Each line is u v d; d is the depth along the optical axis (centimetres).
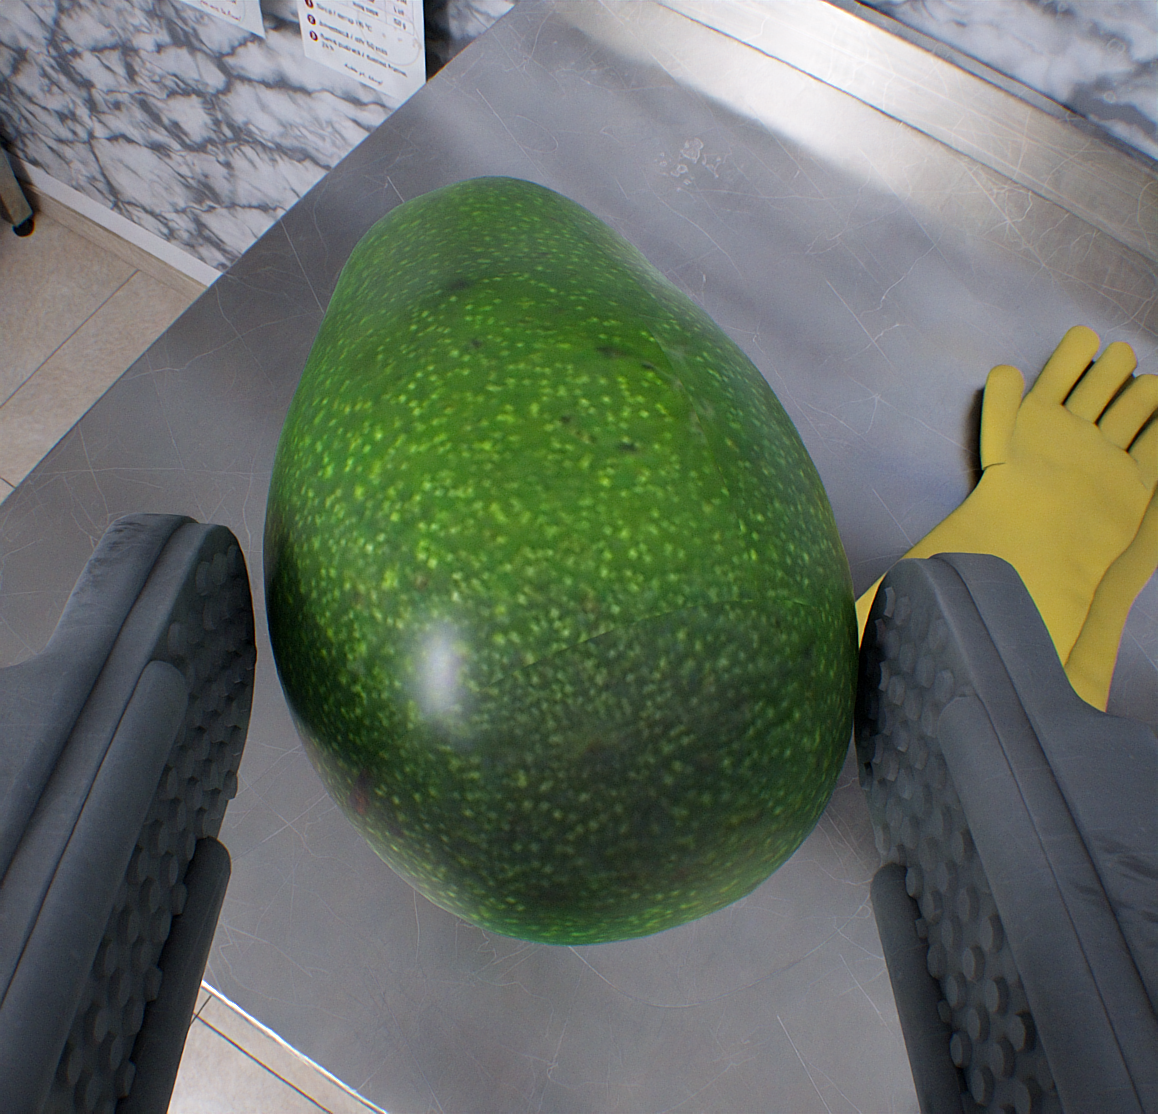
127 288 164.7
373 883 44.4
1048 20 57.9
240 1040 120.2
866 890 45.9
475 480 8.7
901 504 54.5
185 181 134.2
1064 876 6.6
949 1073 7.7
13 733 6.9
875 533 53.6
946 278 61.5
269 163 119.6
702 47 68.6
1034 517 52.9
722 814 8.7
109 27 113.6
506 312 9.8
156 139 129.3
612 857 8.6
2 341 158.6
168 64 113.7
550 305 9.9
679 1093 41.7
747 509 9.1
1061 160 62.5
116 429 52.5
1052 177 63.8
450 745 8.5
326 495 9.4
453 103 64.2
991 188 65.3
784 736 8.9
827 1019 43.4
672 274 59.6
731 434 9.5
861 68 65.6
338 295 11.9
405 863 9.4
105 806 6.6
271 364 54.9
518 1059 41.8
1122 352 58.4
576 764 8.5
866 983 44.2
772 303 59.3
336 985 42.4
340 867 44.5
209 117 118.3
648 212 61.5
